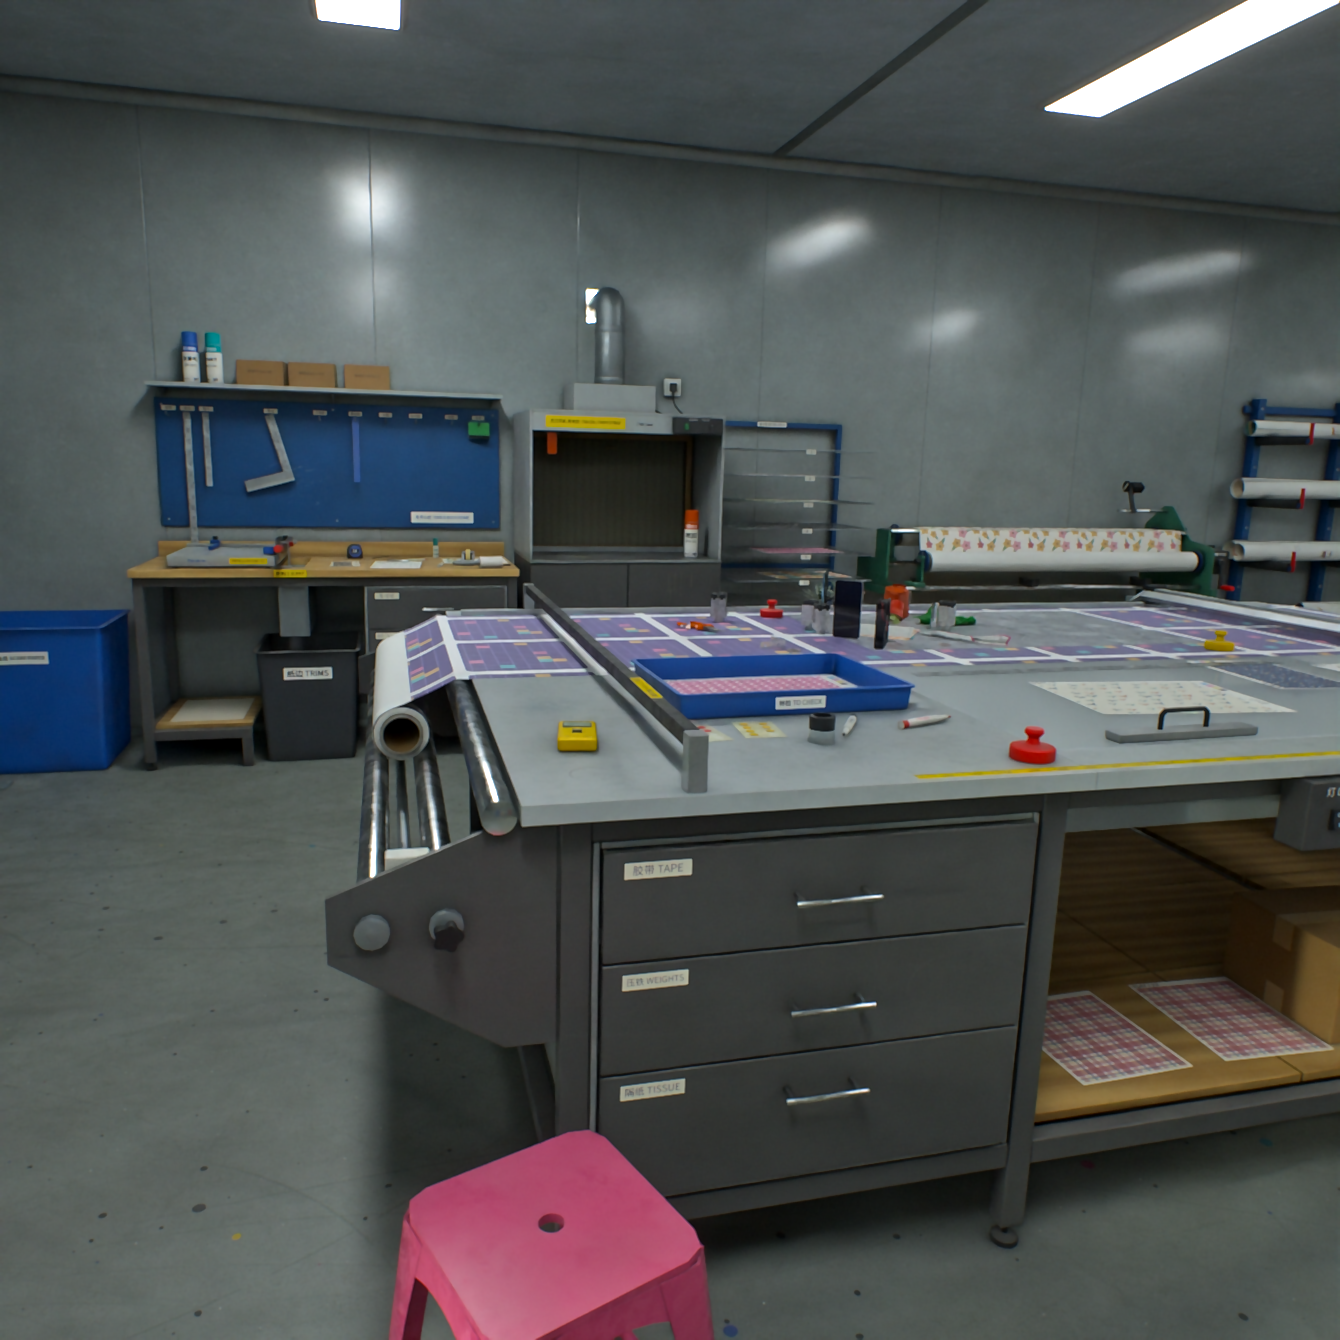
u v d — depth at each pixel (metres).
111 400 4.660
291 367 4.660
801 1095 1.627
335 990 2.627
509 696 2.028
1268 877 2.933
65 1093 2.180
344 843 3.627
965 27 3.609
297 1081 2.241
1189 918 2.648
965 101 4.330
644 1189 1.268
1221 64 3.878
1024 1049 1.733
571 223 5.001
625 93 4.333
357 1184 1.929
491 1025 1.482
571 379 5.147
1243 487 6.156
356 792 4.181
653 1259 1.156
